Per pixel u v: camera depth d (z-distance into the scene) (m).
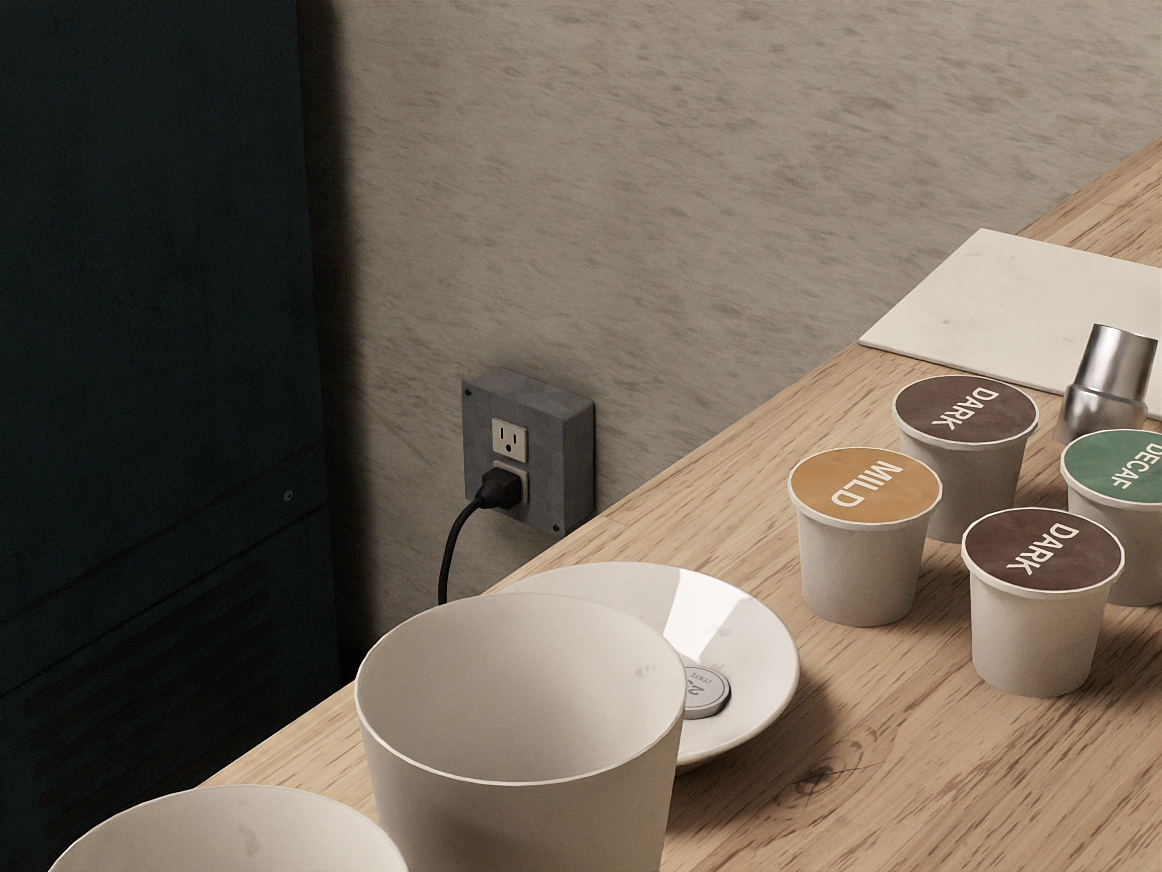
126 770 1.941
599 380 1.874
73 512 1.803
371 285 1.997
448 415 2.001
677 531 0.840
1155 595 0.795
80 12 1.659
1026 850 0.687
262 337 1.914
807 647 0.777
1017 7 1.511
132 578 1.877
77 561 1.822
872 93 1.606
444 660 0.609
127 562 1.867
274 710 2.072
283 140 1.864
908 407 0.827
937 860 0.683
